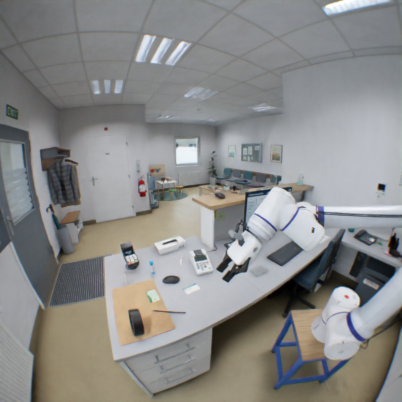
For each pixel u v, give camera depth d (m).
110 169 3.540
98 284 1.795
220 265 0.576
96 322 1.280
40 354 0.761
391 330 0.749
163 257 1.202
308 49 1.160
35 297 1.176
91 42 1.018
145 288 0.889
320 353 0.559
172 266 1.101
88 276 1.911
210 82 2.450
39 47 0.742
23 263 1.139
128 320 0.669
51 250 1.931
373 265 1.074
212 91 2.890
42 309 1.220
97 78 1.827
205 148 7.228
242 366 0.949
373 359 0.609
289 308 1.441
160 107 3.890
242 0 0.686
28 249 1.306
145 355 0.566
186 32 1.143
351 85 1.147
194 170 7.261
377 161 1.147
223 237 1.517
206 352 0.785
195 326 0.662
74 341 1.021
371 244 1.109
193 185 7.426
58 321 1.170
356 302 0.544
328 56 1.158
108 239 2.932
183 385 0.821
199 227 3.453
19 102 1.104
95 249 2.574
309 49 1.155
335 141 1.533
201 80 2.367
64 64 1.216
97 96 2.505
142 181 3.843
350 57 0.997
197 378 0.877
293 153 2.089
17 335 0.652
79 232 3.166
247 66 1.822
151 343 0.569
